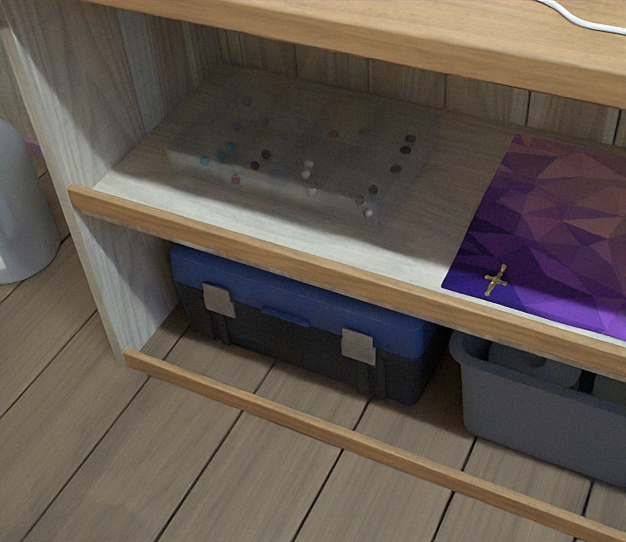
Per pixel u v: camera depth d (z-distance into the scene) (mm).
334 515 1008
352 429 1095
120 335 1153
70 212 997
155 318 1223
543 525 982
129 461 1078
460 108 1075
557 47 582
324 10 639
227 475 1056
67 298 1293
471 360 956
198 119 1100
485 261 882
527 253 887
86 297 1292
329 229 934
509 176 978
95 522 1019
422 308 829
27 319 1267
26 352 1220
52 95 909
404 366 1049
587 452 986
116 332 1142
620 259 871
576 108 1001
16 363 1207
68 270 1337
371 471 1047
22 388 1174
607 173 972
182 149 1055
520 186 964
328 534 991
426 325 1020
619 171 973
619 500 1000
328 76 1136
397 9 633
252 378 1160
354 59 1099
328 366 1129
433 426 1088
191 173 1020
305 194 979
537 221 920
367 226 933
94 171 1008
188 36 1107
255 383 1154
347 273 846
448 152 1019
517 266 874
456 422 1090
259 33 671
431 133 1048
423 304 825
